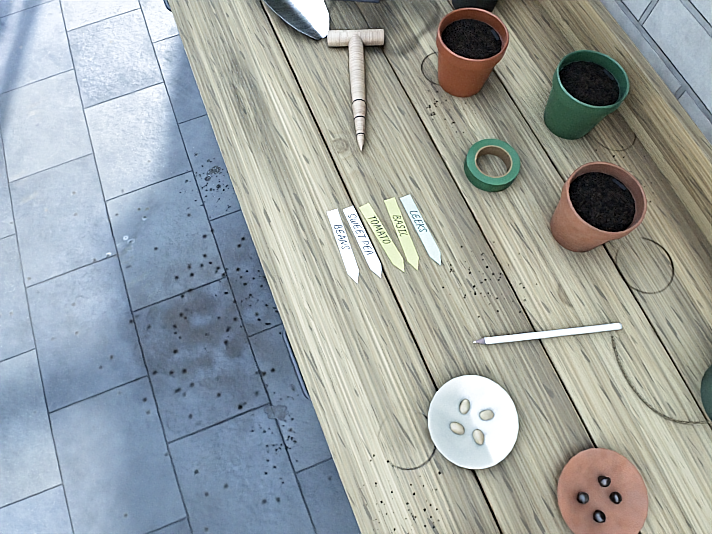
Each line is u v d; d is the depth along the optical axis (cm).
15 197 158.3
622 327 56.1
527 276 58.2
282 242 59.6
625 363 54.6
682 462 50.9
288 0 72.9
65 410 135.1
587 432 52.6
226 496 127.9
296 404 136.2
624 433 52.0
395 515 49.3
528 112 66.3
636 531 47.4
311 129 65.2
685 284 57.9
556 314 56.6
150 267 149.9
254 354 140.9
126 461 130.7
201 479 129.3
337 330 55.9
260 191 62.0
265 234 59.9
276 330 143.3
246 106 66.5
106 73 175.9
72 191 159.0
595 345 55.3
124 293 147.0
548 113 63.7
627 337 55.7
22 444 131.8
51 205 157.2
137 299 146.4
